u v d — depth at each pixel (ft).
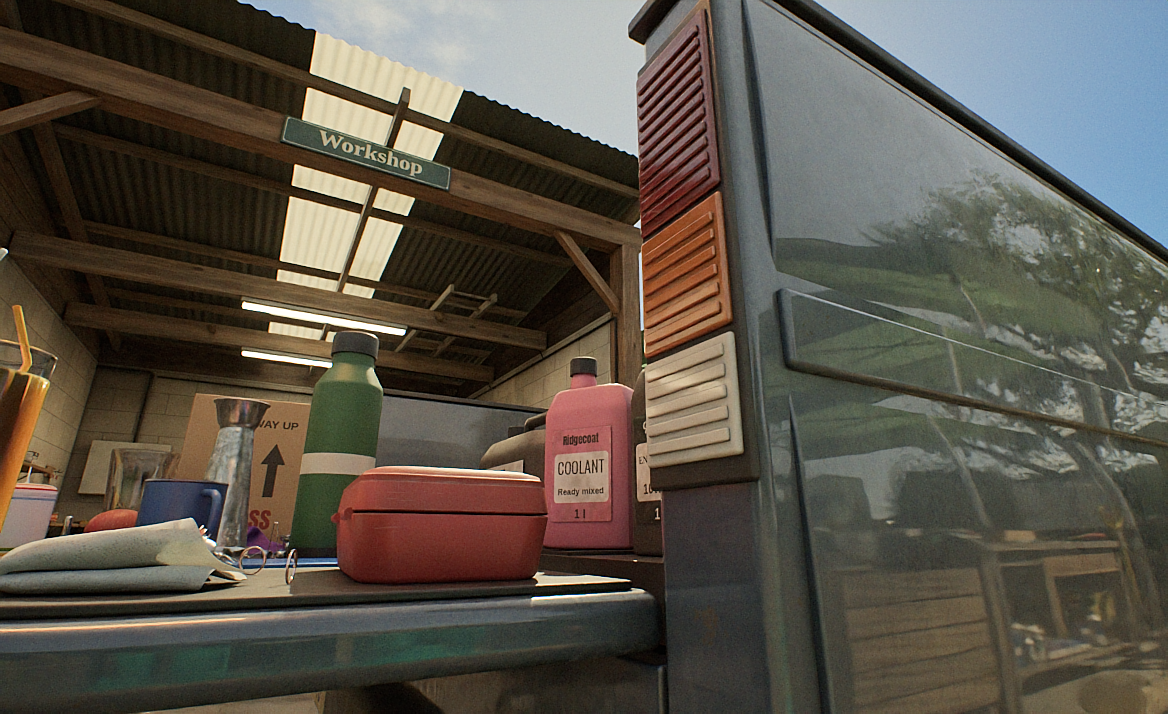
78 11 9.471
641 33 1.716
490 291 18.633
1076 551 1.543
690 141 1.338
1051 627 1.362
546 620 1.102
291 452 3.432
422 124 11.837
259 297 13.548
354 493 1.270
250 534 2.859
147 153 12.042
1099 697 1.392
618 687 1.285
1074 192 2.508
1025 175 2.239
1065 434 1.766
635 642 1.190
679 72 1.424
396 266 16.880
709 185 1.256
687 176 1.329
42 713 0.730
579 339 15.543
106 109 9.722
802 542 1.040
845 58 1.691
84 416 18.110
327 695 3.576
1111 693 1.428
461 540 1.229
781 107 1.385
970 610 1.211
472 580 1.234
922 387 1.362
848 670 0.979
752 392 1.078
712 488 1.134
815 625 0.991
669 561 1.208
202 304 17.823
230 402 2.540
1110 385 2.093
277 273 16.814
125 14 9.362
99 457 17.658
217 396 3.334
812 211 1.335
